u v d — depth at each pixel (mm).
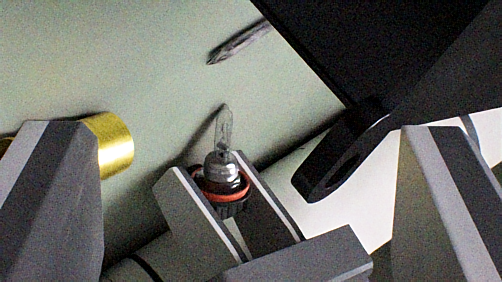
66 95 384
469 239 98
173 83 436
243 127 532
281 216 507
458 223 102
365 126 205
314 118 596
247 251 549
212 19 413
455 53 205
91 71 382
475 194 108
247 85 491
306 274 475
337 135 208
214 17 413
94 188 127
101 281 539
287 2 220
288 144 603
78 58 369
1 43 330
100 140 390
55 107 386
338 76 214
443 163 117
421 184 114
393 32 206
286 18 220
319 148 210
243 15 428
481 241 98
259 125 545
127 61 394
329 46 215
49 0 329
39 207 104
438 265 104
